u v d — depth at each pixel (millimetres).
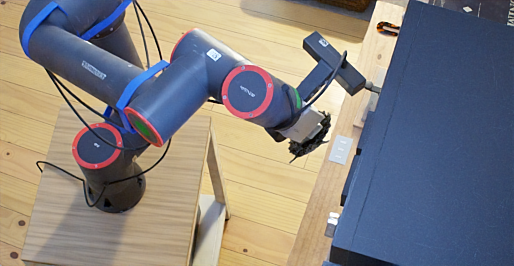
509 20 1264
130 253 1756
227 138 2624
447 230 965
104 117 1208
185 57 1125
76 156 1649
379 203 989
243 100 1081
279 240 2430
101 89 1165
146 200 1822
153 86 1103
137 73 1141
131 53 1546
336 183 1683
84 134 1675
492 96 1061
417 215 978
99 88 1169
